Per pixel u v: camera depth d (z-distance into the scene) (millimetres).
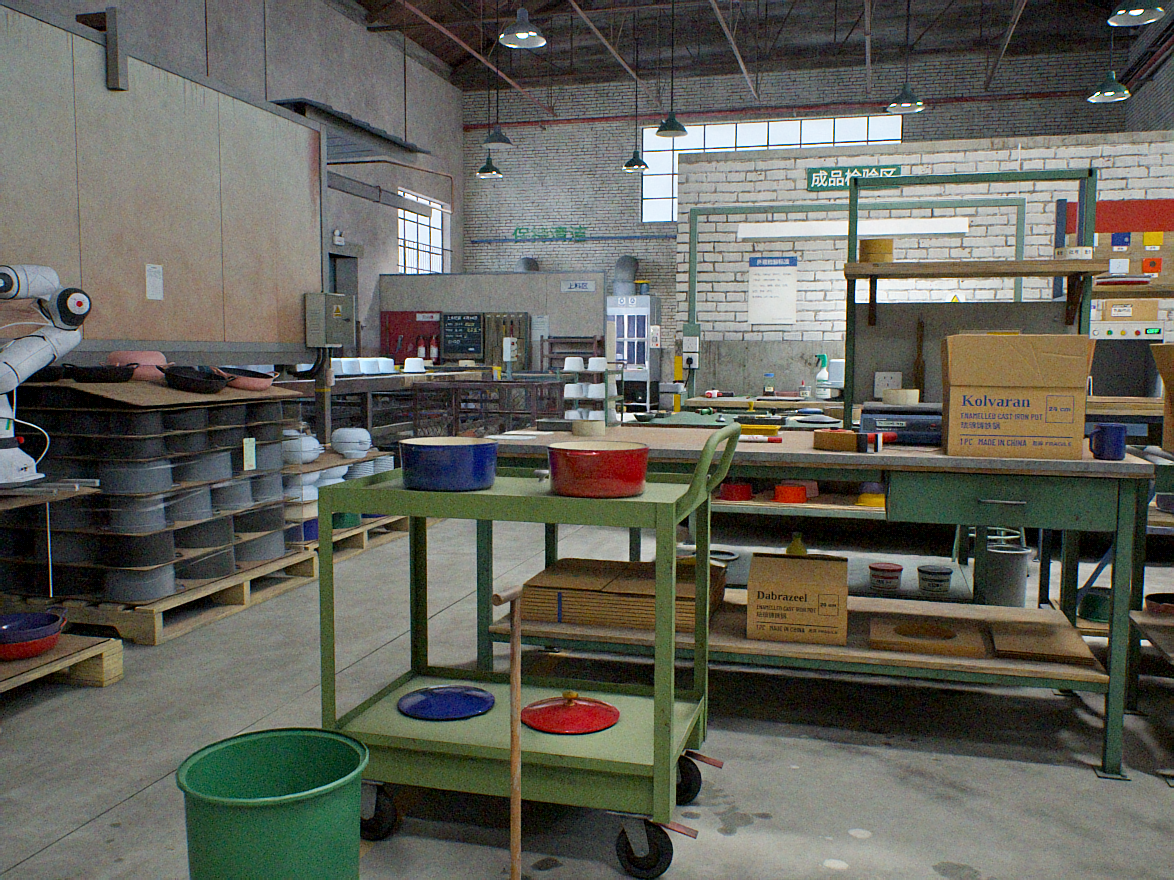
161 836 2389
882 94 18359
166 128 6337
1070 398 2702
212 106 6767
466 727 2405
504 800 2590
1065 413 2708
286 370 8033
